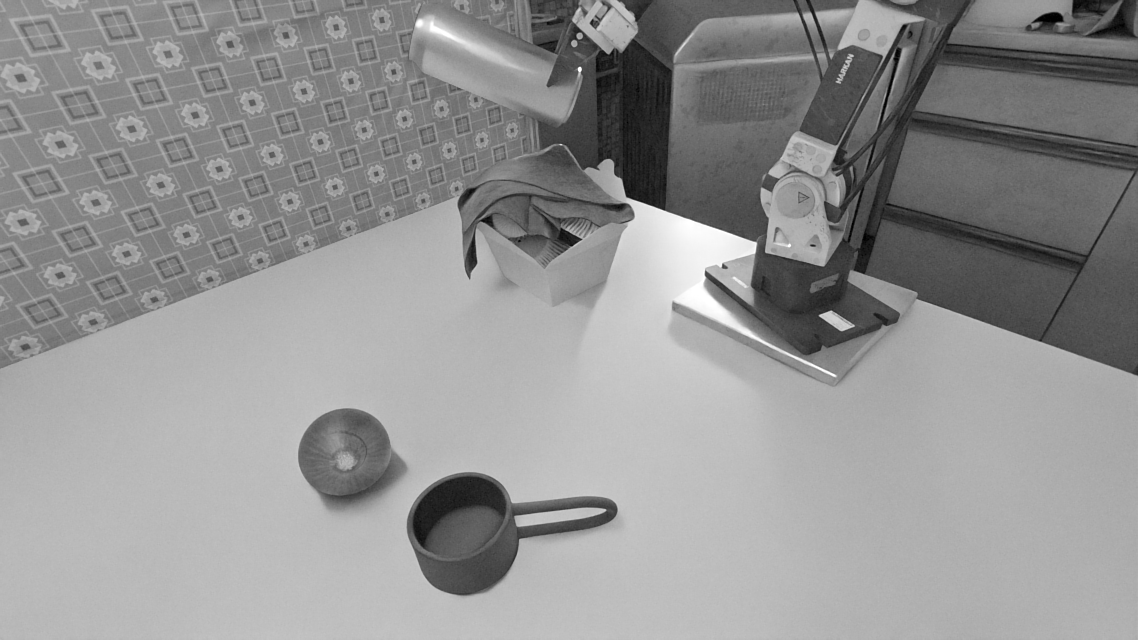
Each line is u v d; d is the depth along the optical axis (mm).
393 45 790
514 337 631
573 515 440
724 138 1457
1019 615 362
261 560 422
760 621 367
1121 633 350
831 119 496
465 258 642
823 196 534
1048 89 1355
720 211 1581
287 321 681
